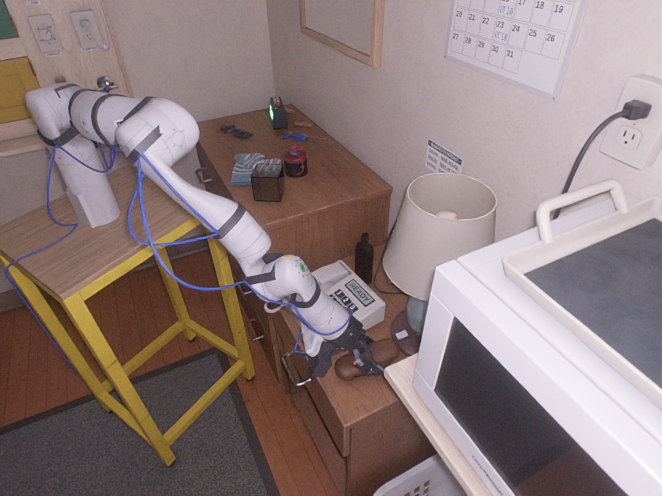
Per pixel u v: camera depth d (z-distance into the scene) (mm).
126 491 1324
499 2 724
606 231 518
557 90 679
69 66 1429
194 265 2188
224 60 1781
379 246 1282
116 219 1044
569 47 637
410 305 931
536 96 724
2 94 1389
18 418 1524
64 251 947
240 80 1861
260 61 1854
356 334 841
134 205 1092
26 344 1793
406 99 1066
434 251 733
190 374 1668
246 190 1204
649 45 542
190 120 631
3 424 1505
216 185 1443
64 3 1323
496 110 814
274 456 1416
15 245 967
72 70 1440
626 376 354
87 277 878
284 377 1526
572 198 487
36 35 1332
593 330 398
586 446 353
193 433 1477
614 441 324
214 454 1418
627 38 563
